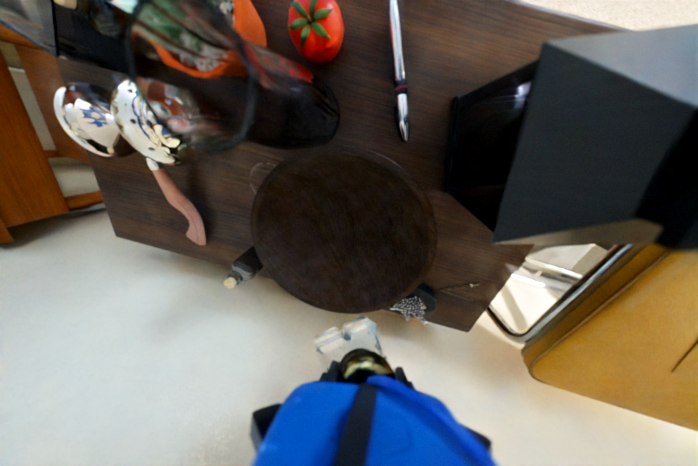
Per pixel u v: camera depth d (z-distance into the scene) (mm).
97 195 584
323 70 262
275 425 104
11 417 253
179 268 516
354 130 288
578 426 404
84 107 256
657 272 245
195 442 270
